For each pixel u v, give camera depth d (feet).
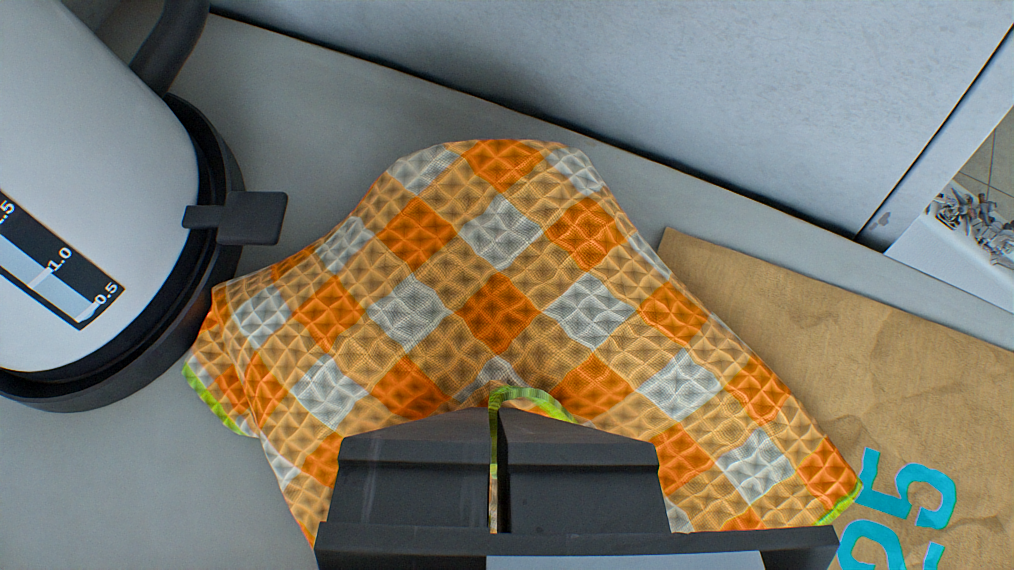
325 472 0.865
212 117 1.214
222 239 0.954
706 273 0.999
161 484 0.952
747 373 0.830
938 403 0.888
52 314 0.829
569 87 1.097
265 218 0.959
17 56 0.650
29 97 0.675
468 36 1.097
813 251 1.019
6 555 0.918
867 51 0.744
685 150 1.098
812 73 0.821
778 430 0.822
